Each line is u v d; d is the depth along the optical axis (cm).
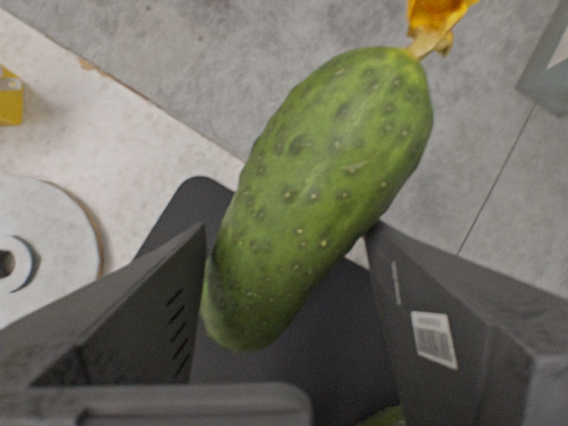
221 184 17.9
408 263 7.8
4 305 15.9
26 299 16.0
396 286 8.7
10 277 15.7
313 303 17.9
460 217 98.2
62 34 91.0
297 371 17.5
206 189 17.8
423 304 7.1
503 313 5.1
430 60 101.6
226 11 96.4
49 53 17.9
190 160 18.2
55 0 91.6
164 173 18.0
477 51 103.6
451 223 97.8
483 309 5.2
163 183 18.0
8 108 16.4
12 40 17.8
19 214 16.3
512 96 103.5
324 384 17.6
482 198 99.5
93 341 5.3
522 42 105.7
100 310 5.9
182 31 94.5
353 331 18.0
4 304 15.9
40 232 16.4
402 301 8.3
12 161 17.3
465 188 99.2
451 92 101.4
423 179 98.0
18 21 17.9
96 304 6.1
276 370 17.4
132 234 17.6
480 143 101.0
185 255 9.6
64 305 6.1
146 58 92.8
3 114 16.0
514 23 106.0
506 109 102.9
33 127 17.5
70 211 16.6
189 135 18.3
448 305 6.1
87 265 16.4
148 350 7.1
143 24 93.6
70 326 5.4
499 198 100.0
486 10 105.3
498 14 105.7
